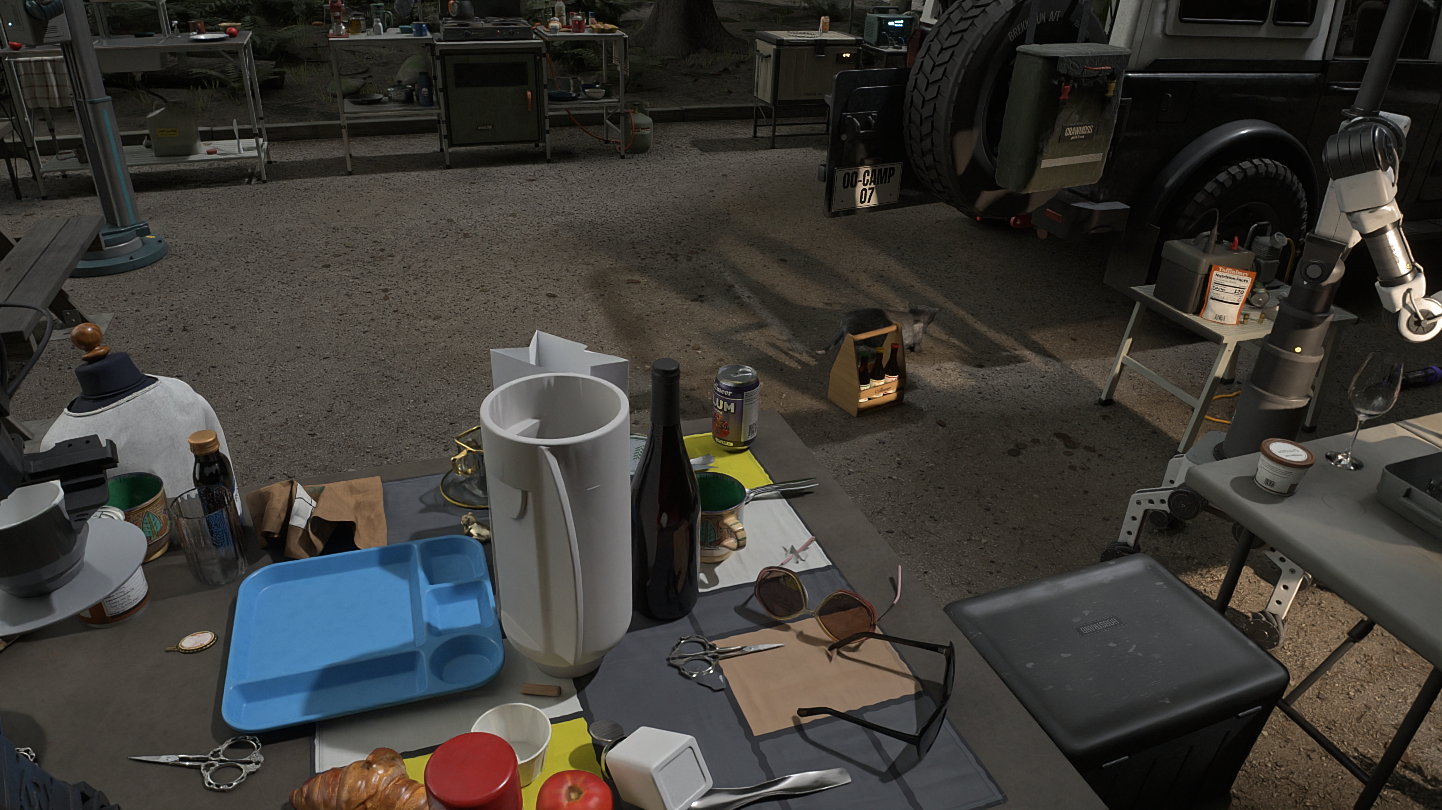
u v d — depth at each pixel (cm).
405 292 425.8
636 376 360.8
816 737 88.9
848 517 121.2
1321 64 384.9
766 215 549.5
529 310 412.8
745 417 130.9
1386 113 203.5
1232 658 150.6
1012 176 303.1
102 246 372.7
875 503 291.2
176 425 141.2
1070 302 447.8
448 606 102.6
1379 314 453.5
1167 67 357.3
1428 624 136.1
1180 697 142.6
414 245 481.6
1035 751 88.3
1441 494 163.0
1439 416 196.4
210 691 90.5
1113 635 154.7
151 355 360.6
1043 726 136.9
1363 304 464.7
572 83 654.5
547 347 108.2
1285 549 155.9
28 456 66.2
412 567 107.2
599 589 86.5
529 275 449.5
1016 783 85.0
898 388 349.7
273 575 104.4
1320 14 373.4
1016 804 82.9
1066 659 149.3
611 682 94.1
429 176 597.1
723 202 569.3
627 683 94.0
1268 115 384.3
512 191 573.5
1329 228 208.3
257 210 524.7
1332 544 153.5
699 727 89.4
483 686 92.8
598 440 78.9
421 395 340.7
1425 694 144.7
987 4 293.6
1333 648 239.3
